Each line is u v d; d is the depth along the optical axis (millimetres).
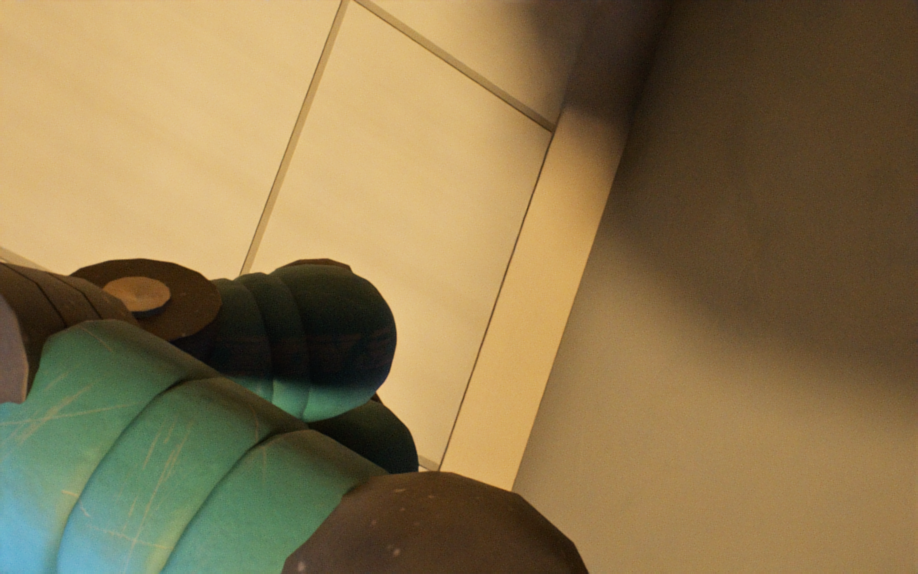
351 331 179
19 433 126
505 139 572
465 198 564
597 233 586
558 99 585
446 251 560
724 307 540
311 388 179
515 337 588
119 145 493
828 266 521
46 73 479
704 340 541
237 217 515
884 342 499
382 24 543
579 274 604
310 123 529
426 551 116
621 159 591
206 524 121
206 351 174
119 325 133
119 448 124
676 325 550
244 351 175
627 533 532
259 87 518
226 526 121
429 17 553
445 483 122
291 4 524
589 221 606
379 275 545
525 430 592
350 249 539
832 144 537
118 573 123
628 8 613
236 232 515
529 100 578
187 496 122
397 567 116
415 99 551
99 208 490
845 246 520
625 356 558
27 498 125
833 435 499
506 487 588
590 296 577
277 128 522
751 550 502
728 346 534
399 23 547
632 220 578
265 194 521
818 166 537
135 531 122
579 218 603
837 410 501
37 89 478
